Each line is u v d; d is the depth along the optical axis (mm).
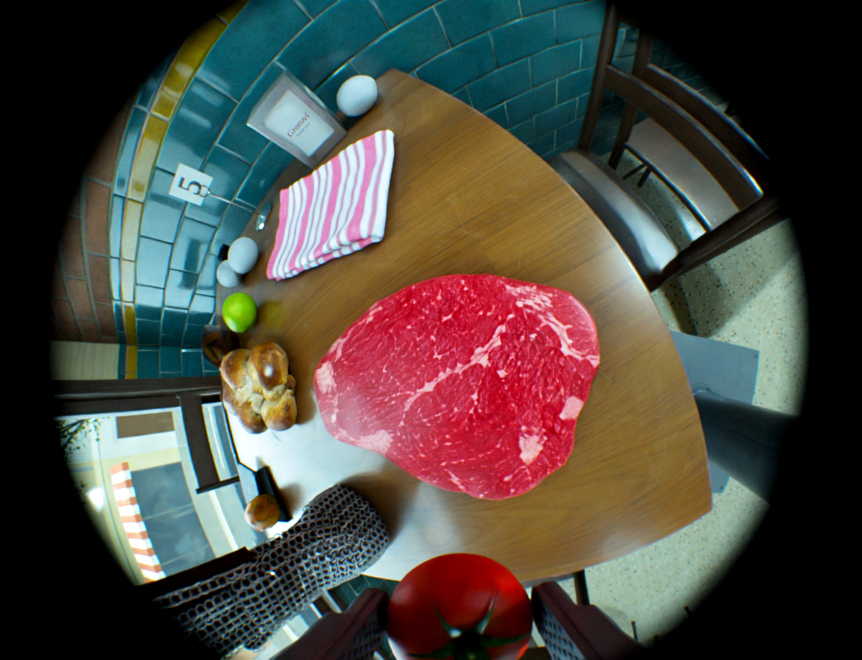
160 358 524
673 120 124
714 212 209
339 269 238
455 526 162
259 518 245
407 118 216
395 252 205
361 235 201
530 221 152
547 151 600
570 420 120
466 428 148
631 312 118
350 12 128
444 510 168
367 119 253
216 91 146
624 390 117
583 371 119
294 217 281
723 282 426
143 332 432
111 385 305
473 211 173
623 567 486
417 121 208
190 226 327
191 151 202
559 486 130
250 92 184
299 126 220
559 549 120
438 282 166
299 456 262
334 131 253
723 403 215
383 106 241
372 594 50
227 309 275
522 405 133
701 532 331
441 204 187
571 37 196
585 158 352
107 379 295
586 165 352
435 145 194
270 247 334
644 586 393
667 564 373
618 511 105
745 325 365
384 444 178
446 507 167
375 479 202
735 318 396
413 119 212
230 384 234
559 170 382
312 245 246
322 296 248
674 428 95
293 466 270
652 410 105
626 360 118
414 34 196
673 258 274
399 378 175
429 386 164
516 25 186
